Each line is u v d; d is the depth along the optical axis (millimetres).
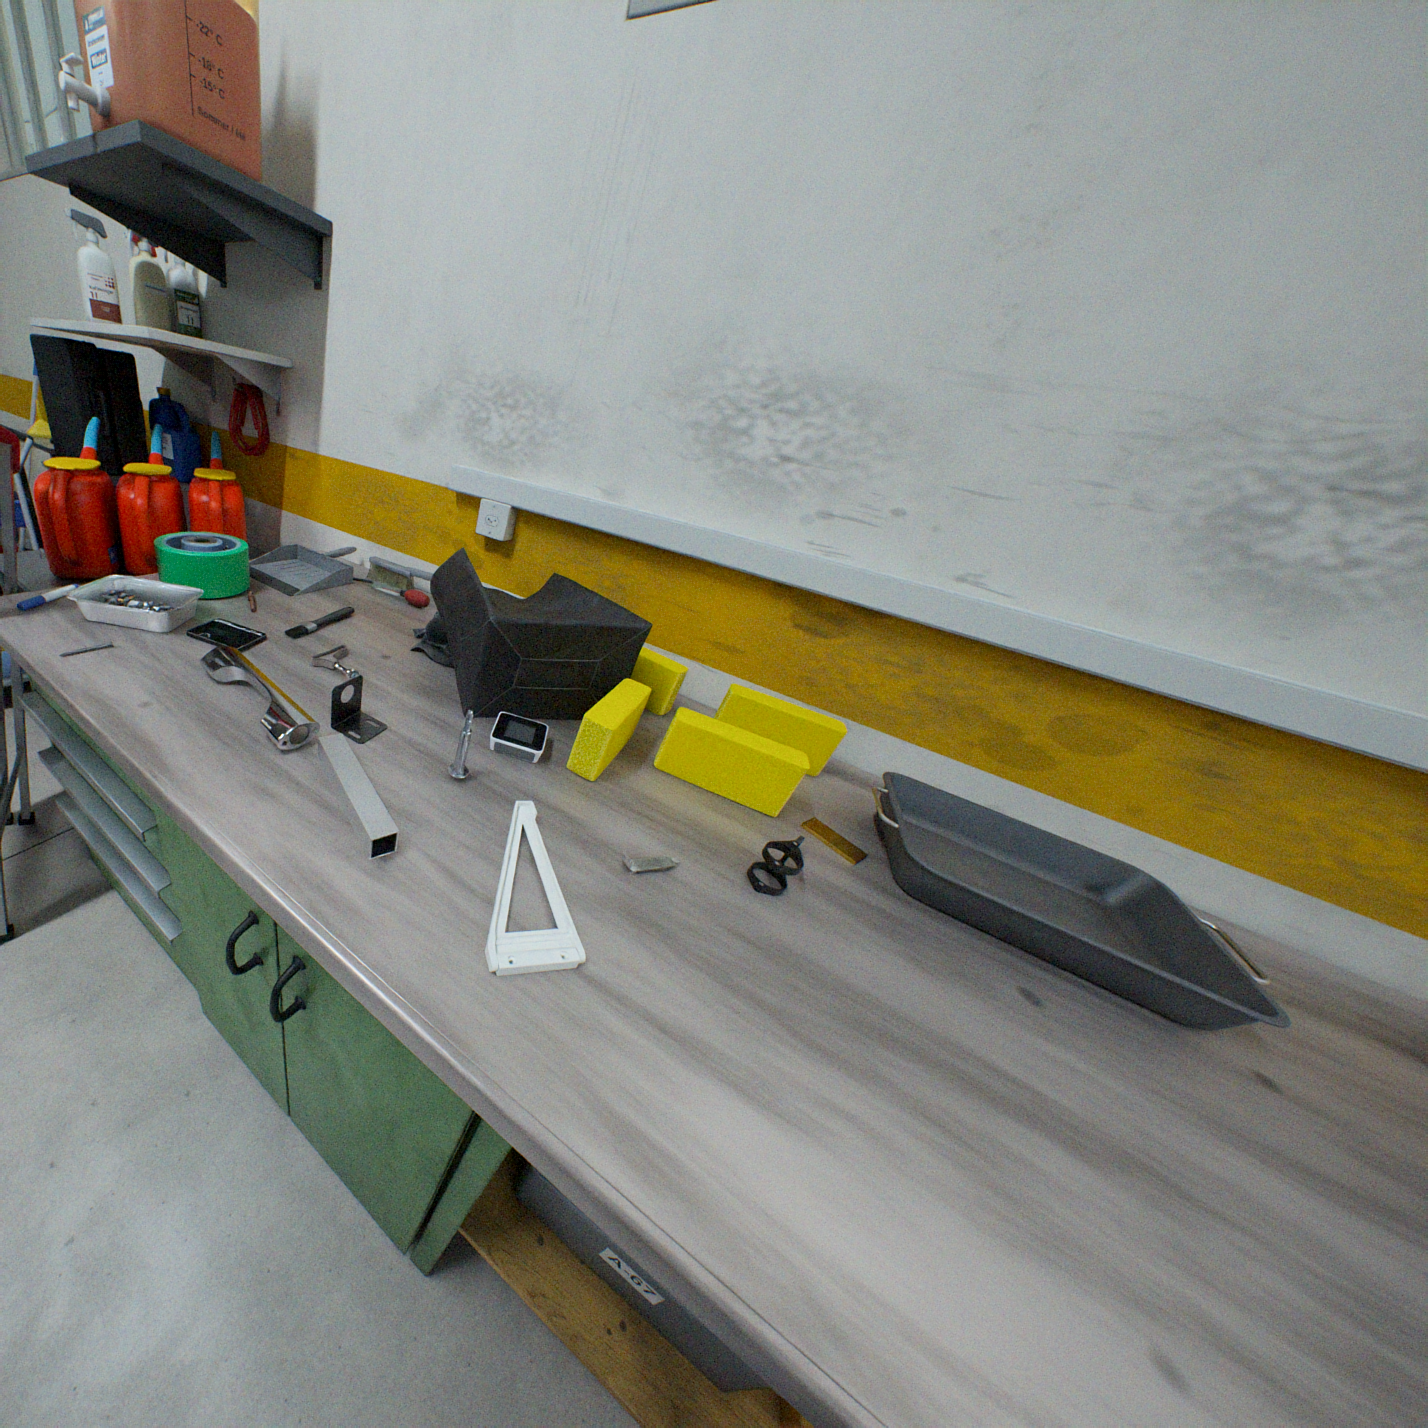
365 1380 722
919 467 731
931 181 629
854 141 656
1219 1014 483
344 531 1514
